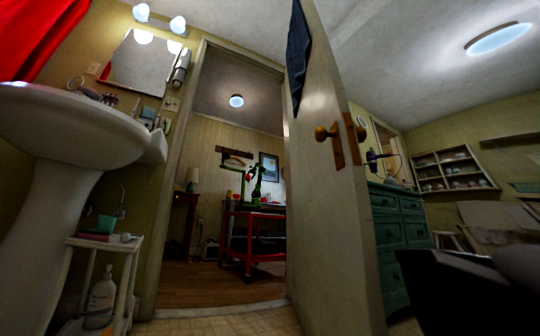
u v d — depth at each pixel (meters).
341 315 0.379
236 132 2.971
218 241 2.242
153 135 0.632
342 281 0.402
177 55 1.234
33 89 0.370
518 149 1.638
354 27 1.198
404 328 0.716
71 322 0.447
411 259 0.256
